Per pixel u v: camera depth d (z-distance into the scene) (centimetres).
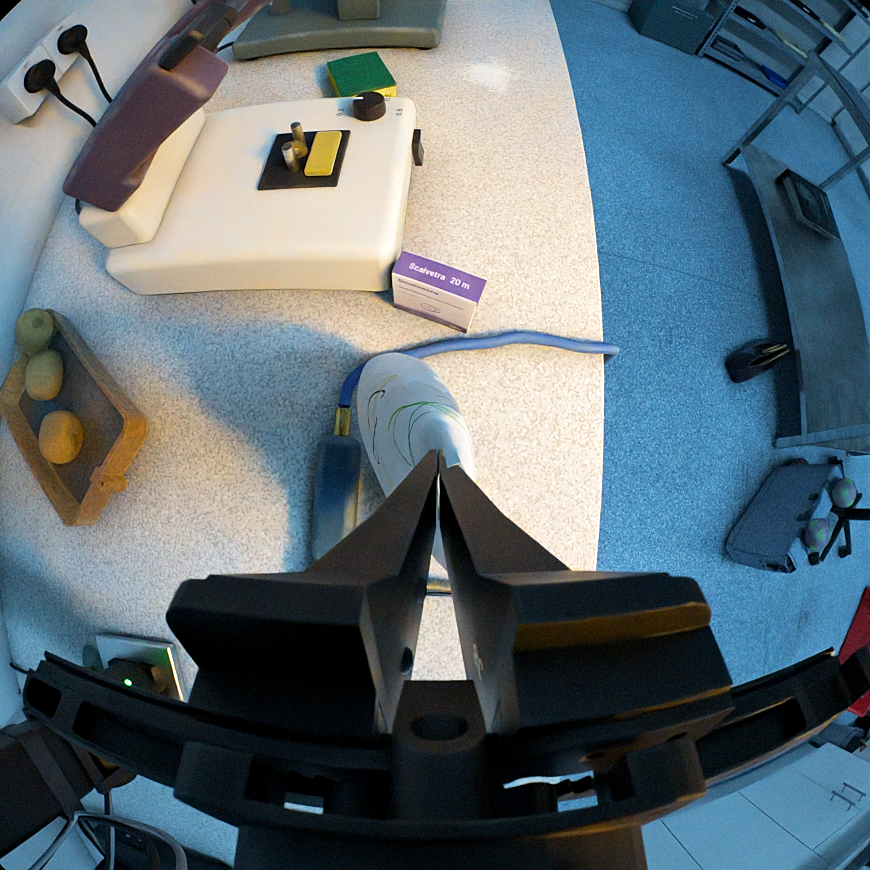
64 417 27.7
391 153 26.9
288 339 32.8
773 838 64.2
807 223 121.6
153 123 12.8
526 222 35.0
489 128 36.0
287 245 25.9
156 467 31.1
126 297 32.2
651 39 155.6
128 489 30.7
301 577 5.9
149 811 26.8
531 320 34.1
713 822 88.7
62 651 28.3
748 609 125.4
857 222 154.6
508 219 34.9
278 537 31.3
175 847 8.1
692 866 68.7
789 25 100.4
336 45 35.0
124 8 22.8
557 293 34.5
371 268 28.0
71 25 14.8
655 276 134.4
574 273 34.8
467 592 8.4
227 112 26.8
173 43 8.7
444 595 30.0
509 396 33.4
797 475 114.2
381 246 26.3
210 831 27.3
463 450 12.9
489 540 8.2
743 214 142.2
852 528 132.2
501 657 5.8
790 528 101.3
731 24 131.1
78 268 32.1
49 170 28.4
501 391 33.4
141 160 15.3
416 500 9.7
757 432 131.7
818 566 129.1
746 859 60.5
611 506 125.6
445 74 36.7
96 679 5.6
